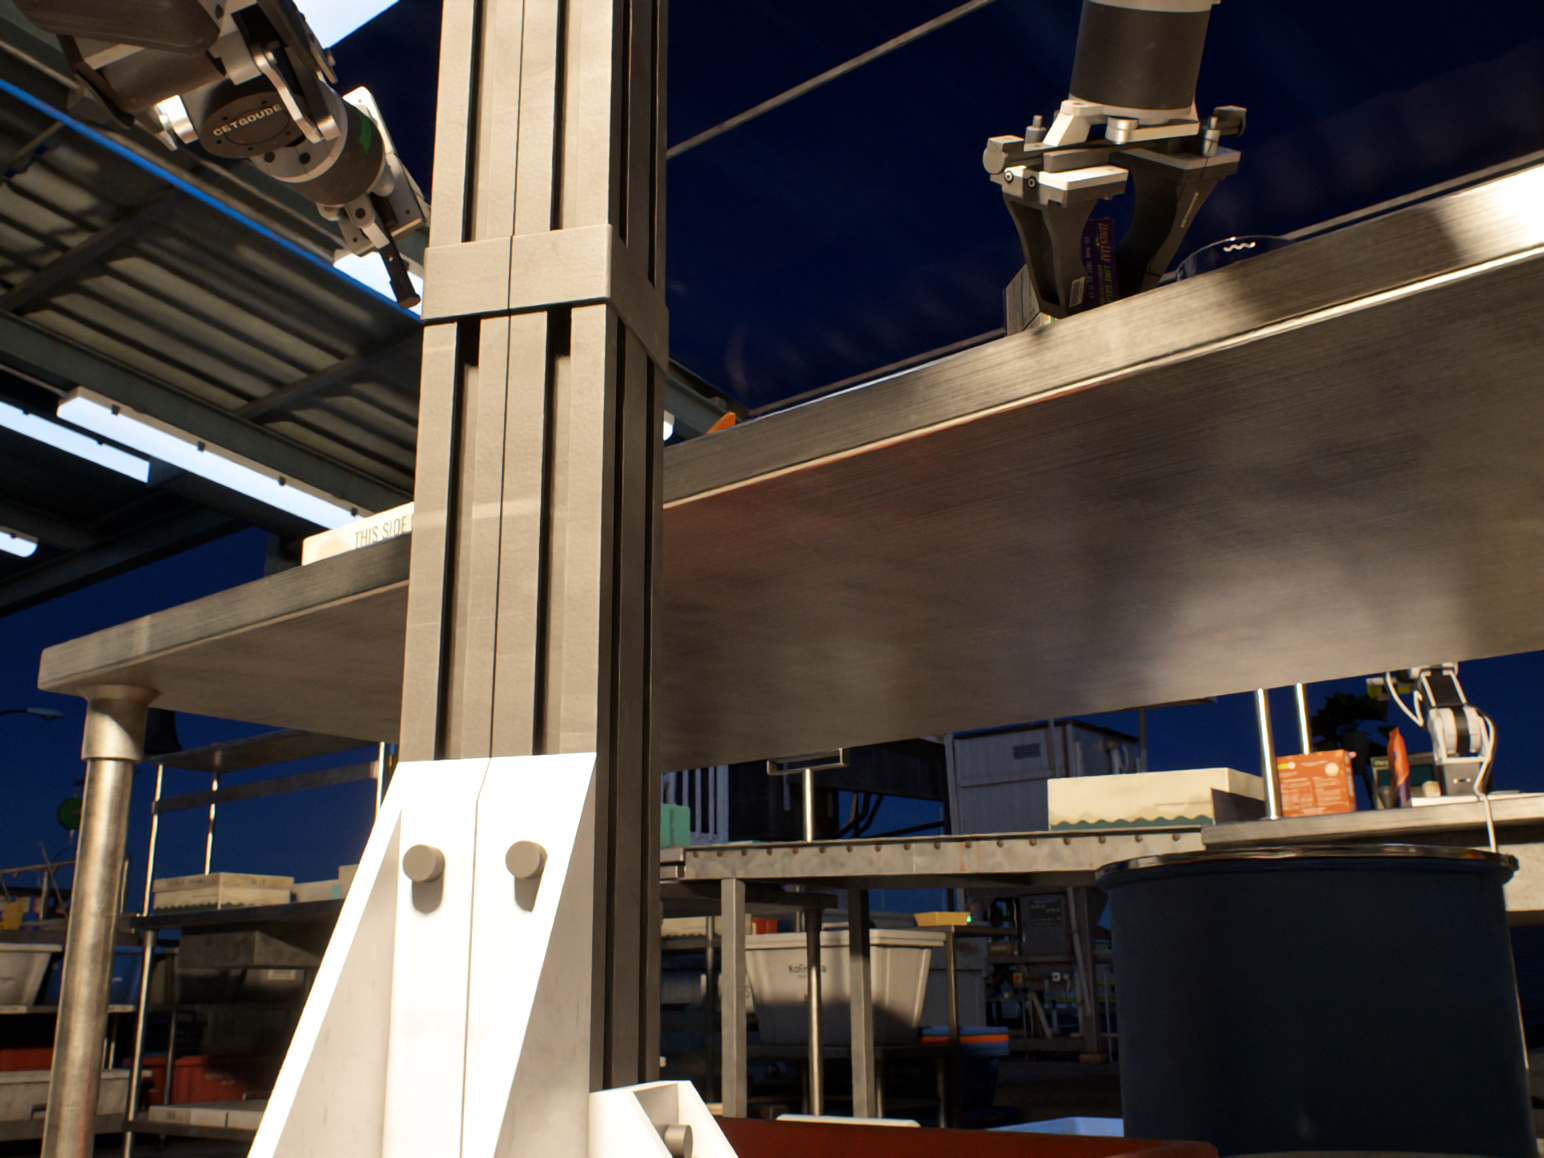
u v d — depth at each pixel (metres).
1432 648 1.163
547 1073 0.357
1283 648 1.157
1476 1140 1.274
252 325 4.977
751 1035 8.343
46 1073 6.419
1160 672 1.238
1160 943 1.407
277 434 5.623
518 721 0.416
